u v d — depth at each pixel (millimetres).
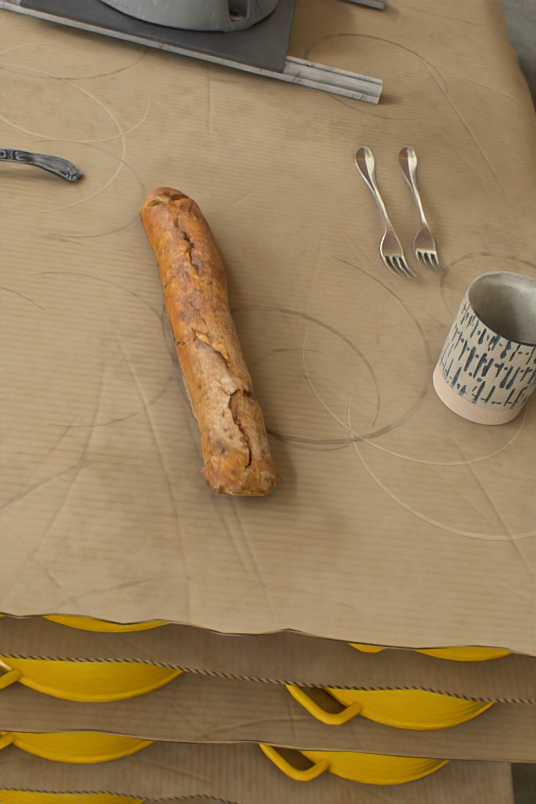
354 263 1029
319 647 884
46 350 872
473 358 880
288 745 951
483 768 1107
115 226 990
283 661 868
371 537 818
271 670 860
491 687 893
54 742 999
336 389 913
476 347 872
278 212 1055
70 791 1003
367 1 1369
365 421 896
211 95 1164
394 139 1185
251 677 853
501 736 1000
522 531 854
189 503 802
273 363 917
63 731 918
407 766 1055
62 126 1072
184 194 1000
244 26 1216
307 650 880
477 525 848
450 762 1104
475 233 1102
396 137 1188
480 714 1011
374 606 785
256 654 867
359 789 1064
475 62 1338
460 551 827
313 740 959
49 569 745
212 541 785
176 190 999
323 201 1083
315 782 1059
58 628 845
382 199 1107
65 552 754
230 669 853
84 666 902
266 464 803
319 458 859
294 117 1171
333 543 807
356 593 785
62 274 934
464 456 894
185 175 1062
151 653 848
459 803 1077
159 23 1179
